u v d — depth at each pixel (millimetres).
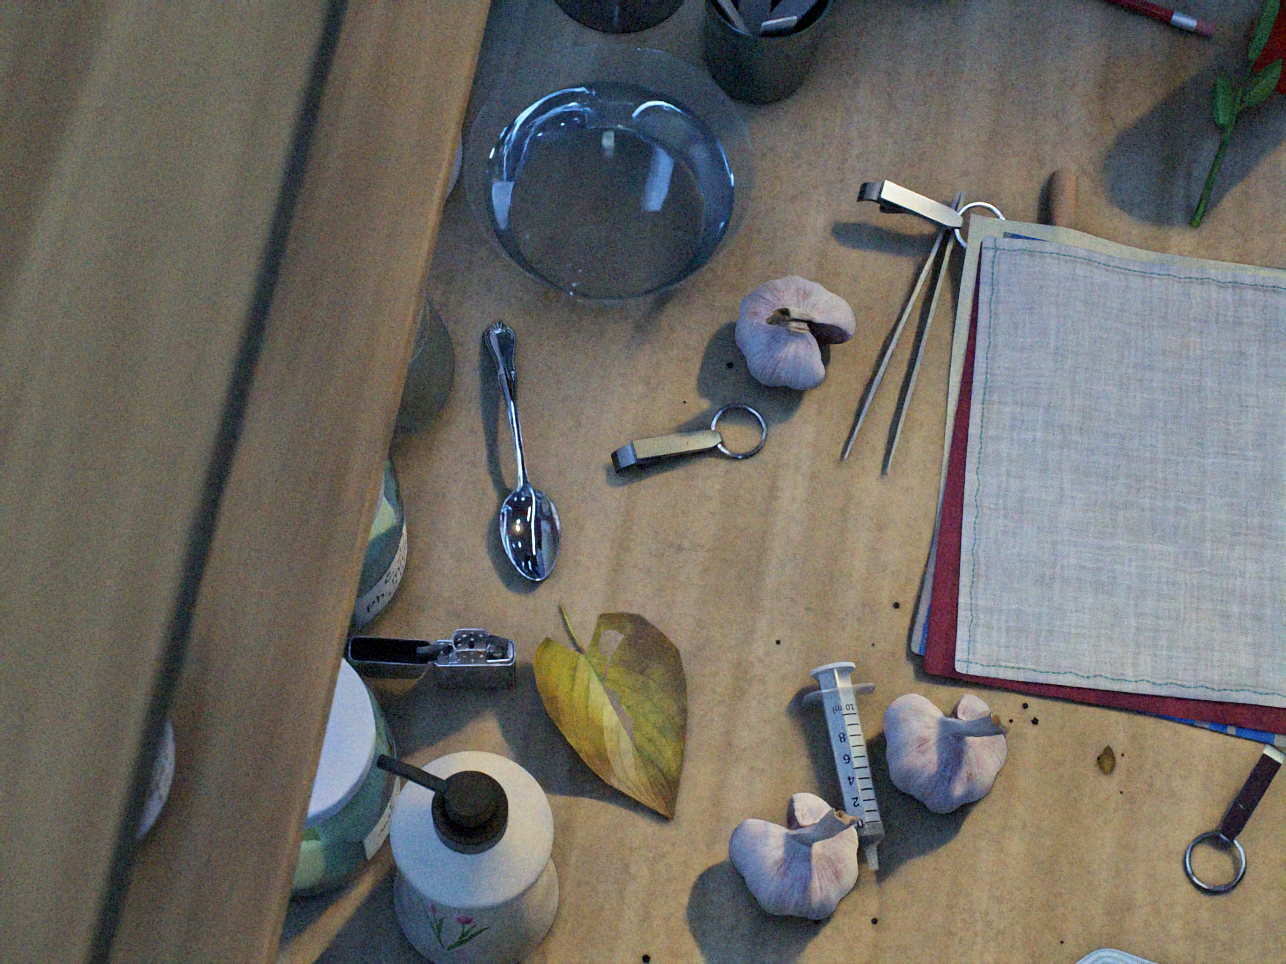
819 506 1308
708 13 1343
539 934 1200
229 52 496
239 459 853
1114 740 1268
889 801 1253
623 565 1293
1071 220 1360
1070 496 1310
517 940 1184
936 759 1221
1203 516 1309
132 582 455
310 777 820
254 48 496
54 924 432
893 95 1399
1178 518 1308
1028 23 1419
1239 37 1421
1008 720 1270
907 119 1394
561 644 1276
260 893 800
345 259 882
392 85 908
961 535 1302
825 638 1282
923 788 1224
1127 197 1381
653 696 1266
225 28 498
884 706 1270
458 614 1280
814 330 1320
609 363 1333
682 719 1261
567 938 1222
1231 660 1280
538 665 1251
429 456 1311
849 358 1339
